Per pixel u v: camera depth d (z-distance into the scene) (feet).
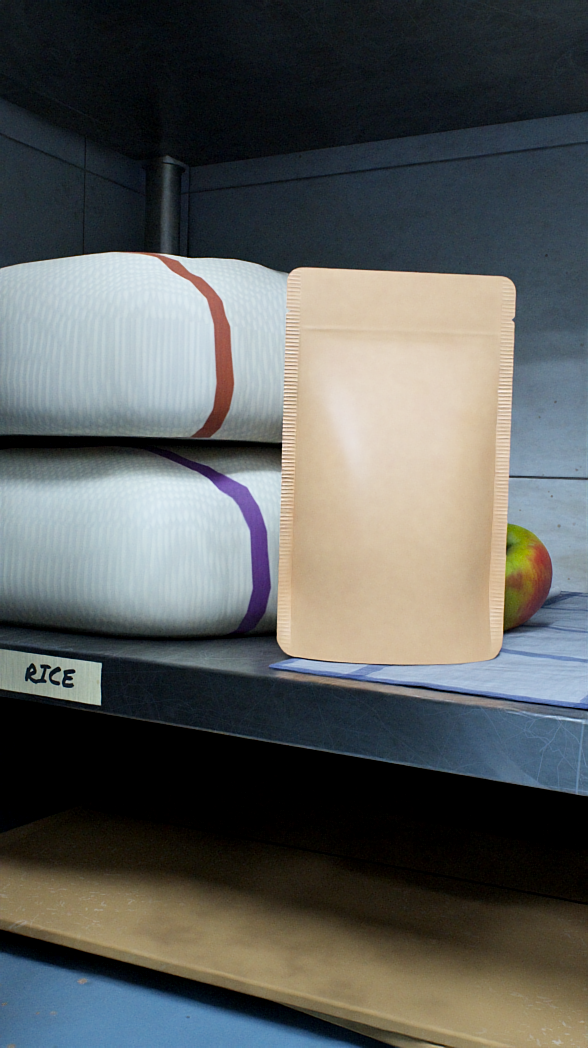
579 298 3.023
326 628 1.709
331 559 1.706
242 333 1.899
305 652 1.722
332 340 1.742
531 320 3.092
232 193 3.581
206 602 1.877
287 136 3.210
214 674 1.636
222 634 1.938
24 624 1.997
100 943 1.722
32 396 1.901
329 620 1.707
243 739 3.371
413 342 1.753
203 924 1.799
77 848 2.142
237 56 2.608
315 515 1.723
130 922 1.798
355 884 1.995
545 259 3.068
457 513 1.708
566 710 1.408
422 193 3.248
